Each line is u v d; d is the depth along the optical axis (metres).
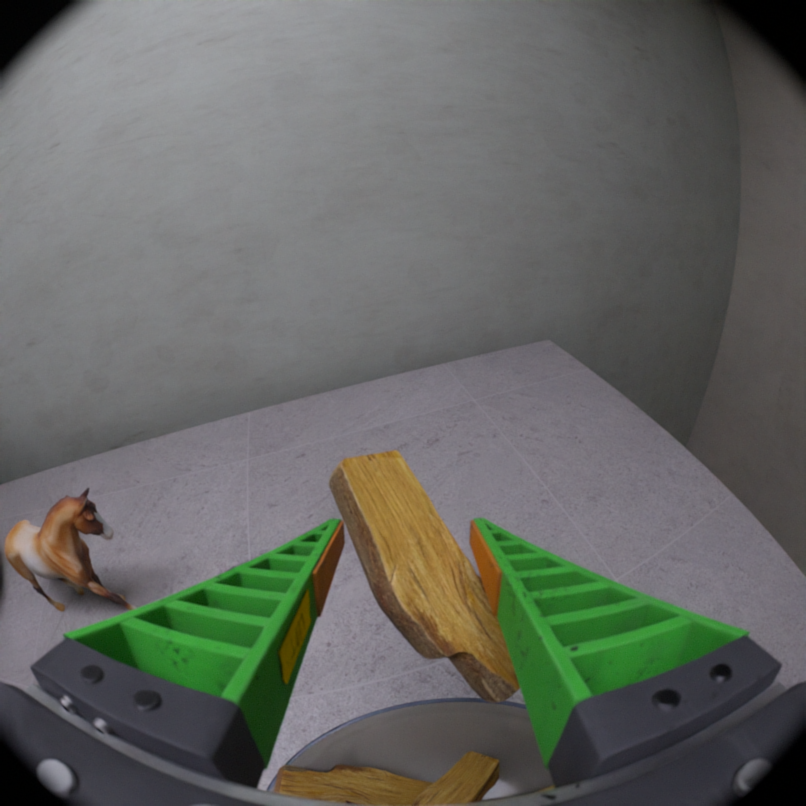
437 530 0.127
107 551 0.353
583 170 0.544
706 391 1.018
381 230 0.534
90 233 0.393
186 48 0.289
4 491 0.441
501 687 0.103
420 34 0.366
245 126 0.395
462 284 0.615
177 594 0.067
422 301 0.614
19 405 0.469
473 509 0.383
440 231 0.557
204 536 0.377
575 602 0.071
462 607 0.114
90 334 0.472
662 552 0.296
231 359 0.576
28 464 0.531
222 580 0.079
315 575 0.089
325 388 0.651
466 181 0.521
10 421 0.473
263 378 0.609
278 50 0.339
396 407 0.545
